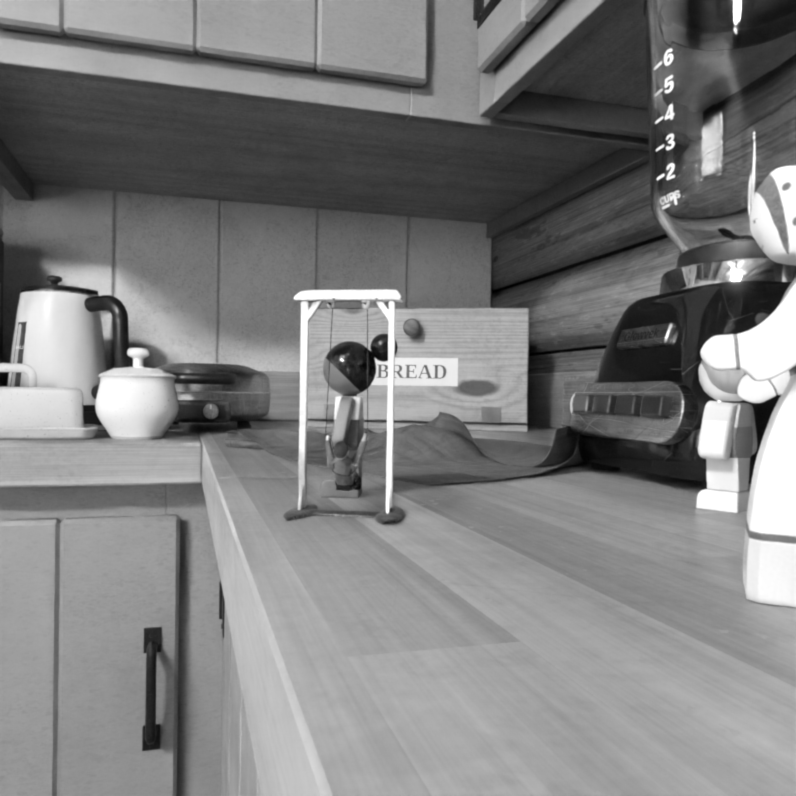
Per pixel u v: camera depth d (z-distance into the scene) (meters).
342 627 0.170
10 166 1.131
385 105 0.867
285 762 0.136
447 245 1.528
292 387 1.417
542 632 0.169
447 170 1.188
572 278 1.251
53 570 0.748
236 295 1.407
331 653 0.153
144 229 1.358
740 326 0.426
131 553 0.770
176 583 0.784
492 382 1.124
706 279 0.472
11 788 0.739
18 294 1.299
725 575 0.226
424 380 1.136
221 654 0.817
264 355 1.423
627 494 0.413
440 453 0.599
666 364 0.458
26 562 0.741
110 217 1.341
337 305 1.463
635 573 0.227
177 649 0.787
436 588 0.206
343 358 0.373
